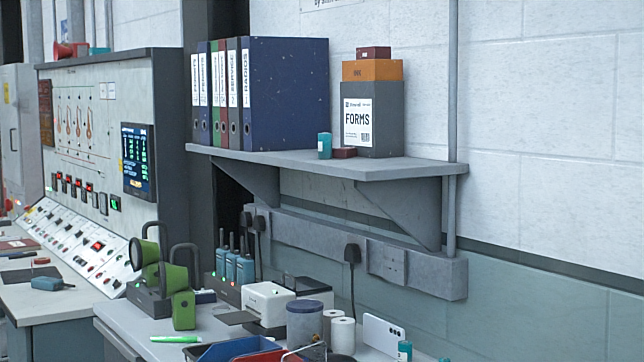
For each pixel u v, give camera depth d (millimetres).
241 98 2098
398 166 1658
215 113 2254
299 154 1982
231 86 2126
